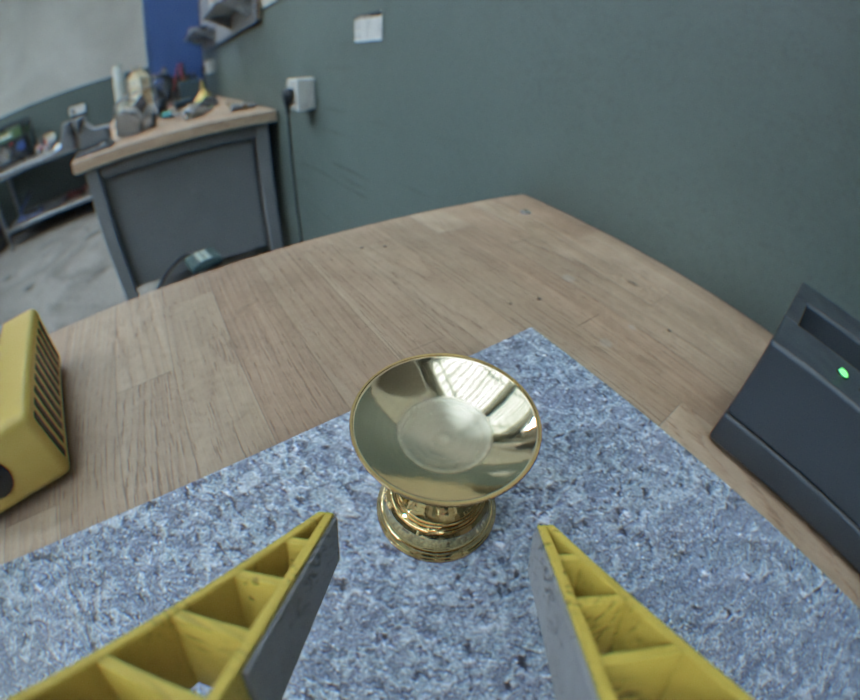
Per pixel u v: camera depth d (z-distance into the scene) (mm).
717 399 224
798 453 148
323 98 854
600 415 208
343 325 261
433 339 254
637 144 339
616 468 181
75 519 138
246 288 291
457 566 145
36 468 133
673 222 342
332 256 333
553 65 373
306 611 71
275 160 1344
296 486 167
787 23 169
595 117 363
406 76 582
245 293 286
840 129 176
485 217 416
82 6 1982
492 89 458
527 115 434
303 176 1143
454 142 558
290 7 828
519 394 136
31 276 2032
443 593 136
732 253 301
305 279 303
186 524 146
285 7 852
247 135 1169
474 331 263
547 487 173
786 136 218
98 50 2376
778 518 157
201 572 131
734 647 110
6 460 119
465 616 129
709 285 333
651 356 254
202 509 152
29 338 161
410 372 144
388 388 138
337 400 211
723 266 313
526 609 131
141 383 209
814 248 233
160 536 139
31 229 2782
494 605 133
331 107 837
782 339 150
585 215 428
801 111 198
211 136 1095
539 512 164
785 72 193
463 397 142
